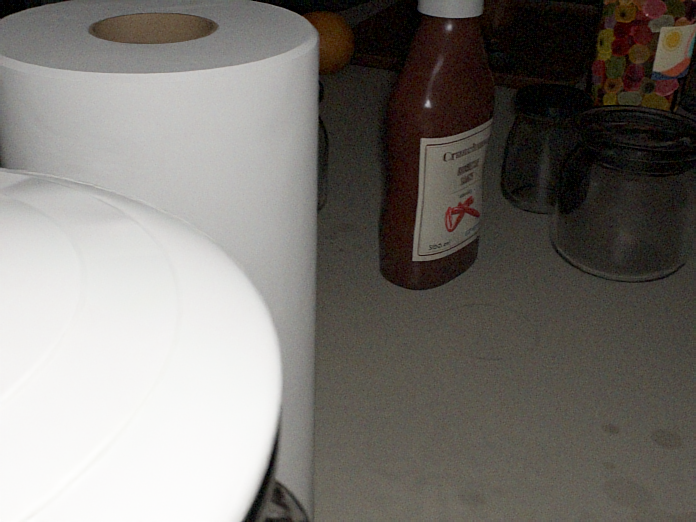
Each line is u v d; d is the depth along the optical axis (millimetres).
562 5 1318
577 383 495
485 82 541
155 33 300
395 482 420
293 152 273
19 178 125
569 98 661
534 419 465
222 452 78
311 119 282
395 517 400
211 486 74
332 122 870
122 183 248
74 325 88
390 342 526
